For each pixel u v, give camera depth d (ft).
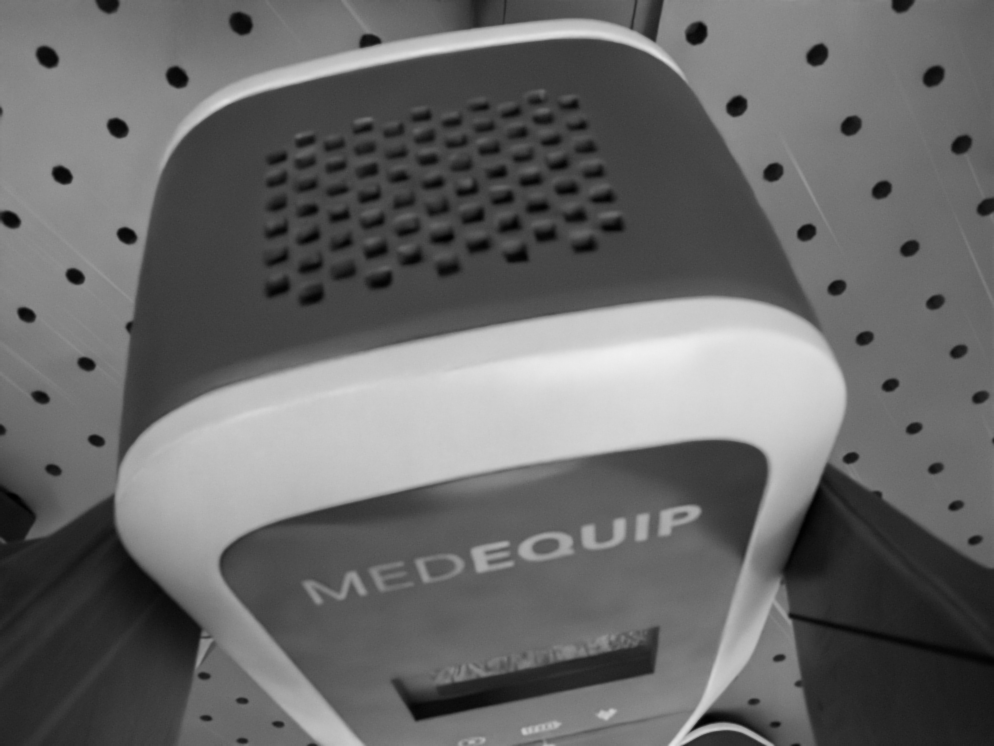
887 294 0.937
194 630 0.308
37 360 0.972
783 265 0.236
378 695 0.319
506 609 0.277
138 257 0.898
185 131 0.291
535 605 0.278
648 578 0.277
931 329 0.965
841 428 1.048
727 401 0.211
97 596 0.239
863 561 0.260
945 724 0.217
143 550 0.230
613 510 0.237
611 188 0.231
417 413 0.202
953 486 1.108
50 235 0.881
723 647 0.341
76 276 0.925
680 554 0.266
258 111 0.272
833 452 1.070
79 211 0.866
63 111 0.807
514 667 0.337
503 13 0.691
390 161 0.243
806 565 0.304
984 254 0.910
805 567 0.305
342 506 0.212
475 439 0.206
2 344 0.958
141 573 0.265
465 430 0.204
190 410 0.207
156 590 0.276
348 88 0.271
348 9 0.758
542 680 0.355
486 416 0.204
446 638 0.287
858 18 0.768
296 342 0.209
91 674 0.237
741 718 1.407
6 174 0.842
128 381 0.236
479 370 0.200
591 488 0.225
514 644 0.302
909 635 0.234
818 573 0.293
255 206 0.240
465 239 0.222
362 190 0.238
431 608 0.267
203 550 0.219
